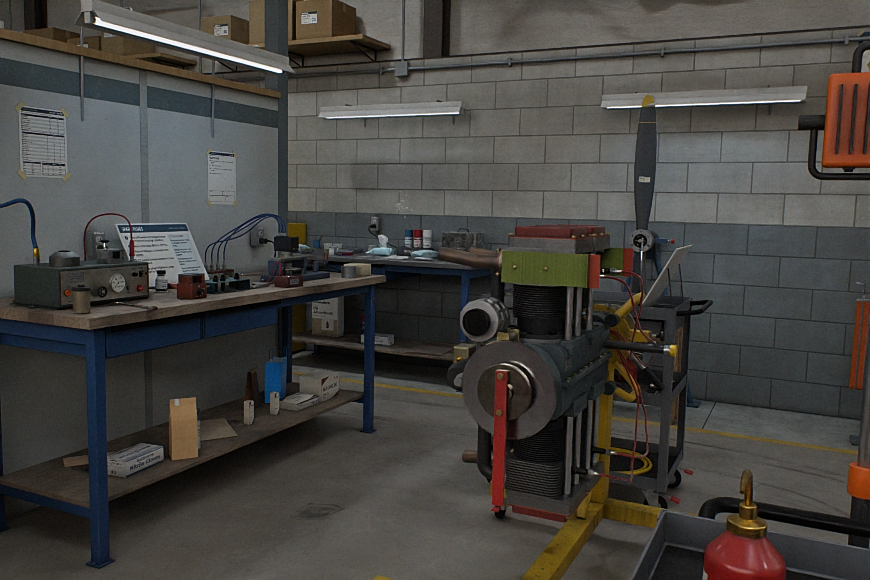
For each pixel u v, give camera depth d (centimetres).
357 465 382.4
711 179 514.4
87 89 330.6
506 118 574.5
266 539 296.6
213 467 375.0
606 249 244.9
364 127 629.5
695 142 516.8
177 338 299.1
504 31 584.9
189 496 337.8
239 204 423.1
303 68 650.8
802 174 489.9
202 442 343.5
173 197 379.2
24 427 314.6
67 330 269.5
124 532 300.1
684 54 515.0
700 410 502.3
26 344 286.4
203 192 397.6
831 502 347.7
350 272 413.0
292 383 458.7
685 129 518.9
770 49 491.8
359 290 418.9
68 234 327.0
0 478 294.7
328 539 297.7
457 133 593.3
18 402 311.4
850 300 484.2
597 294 373.9
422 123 605.8
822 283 490.3
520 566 278.9
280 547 290.0
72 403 334.6
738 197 507.9
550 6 567.5
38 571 267.5
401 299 628.2
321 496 341.1
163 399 382.3
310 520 315.1
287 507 328.0
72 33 760.3
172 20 729.5
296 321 659.7
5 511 309.6
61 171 321.8
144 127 359.7
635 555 289.9
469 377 207.2
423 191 610.6
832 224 484.9
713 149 512.2
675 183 524.8
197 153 391.8
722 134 508.9
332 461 387.5
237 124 417.3
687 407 509.2
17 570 268.0
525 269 213.6
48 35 744.5
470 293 600.2
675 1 528.7
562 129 556.4
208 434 352.3
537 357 198.1
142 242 350.6
